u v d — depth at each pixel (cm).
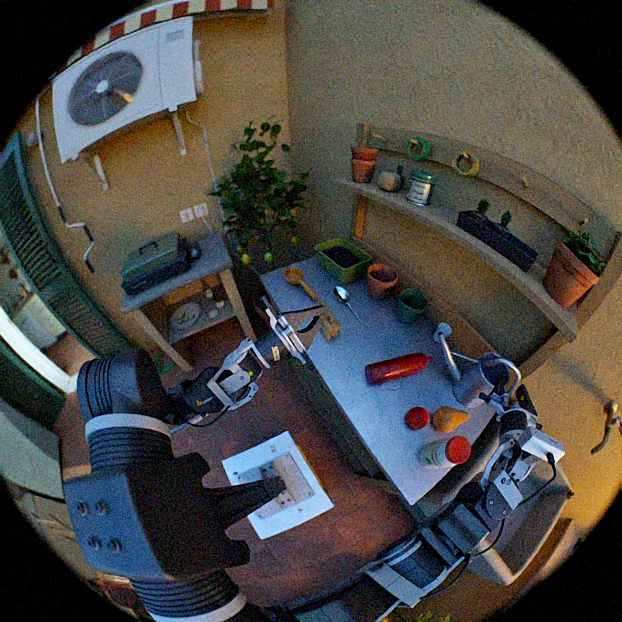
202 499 13.2
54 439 62.4
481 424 39.6
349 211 91.6
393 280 68.8
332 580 48.2
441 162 40.5
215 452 103.6
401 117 43.4
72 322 90.2
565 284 18.1
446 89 25.7
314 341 61.0
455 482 32.6
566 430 23.4
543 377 33.7
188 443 105.4
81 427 91.3
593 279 12.1
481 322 52.5
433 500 33.3
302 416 122.3
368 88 44.2
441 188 47.2
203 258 105.3
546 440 11.7
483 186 35.5
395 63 29.5
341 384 51.6
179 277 94.4
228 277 110.9
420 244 64.5
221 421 118.2
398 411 45.7
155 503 7.7
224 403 32.1
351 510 81.1
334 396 49.7
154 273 85.4
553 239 24.0
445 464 28.0
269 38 44.4
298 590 42.7
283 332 35.7
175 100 44.4
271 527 48.2
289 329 36.0
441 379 50.4
